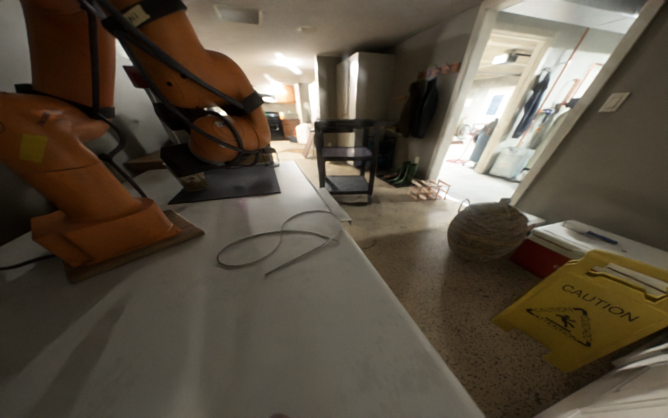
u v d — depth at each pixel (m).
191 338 0.212
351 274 0.296
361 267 0.310
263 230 0.407
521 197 1.679
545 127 3.091
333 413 0.159
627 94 1.082
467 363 0.813
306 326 0.224
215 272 0.300
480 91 7.732
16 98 0.225
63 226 0.285
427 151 2.553
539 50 2.314
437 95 2.188
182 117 0.241
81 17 0.241
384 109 3.096
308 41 2.499
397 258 1.399
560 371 0.787
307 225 0.425
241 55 3.104
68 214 0.293
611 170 1.198
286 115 6.810
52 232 0.271
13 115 0.218
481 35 1.702
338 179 2.535
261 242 0.370
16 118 0.219
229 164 0.366
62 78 0.284
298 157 4.568
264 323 0.227
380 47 2.732
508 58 4.076
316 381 0.178
